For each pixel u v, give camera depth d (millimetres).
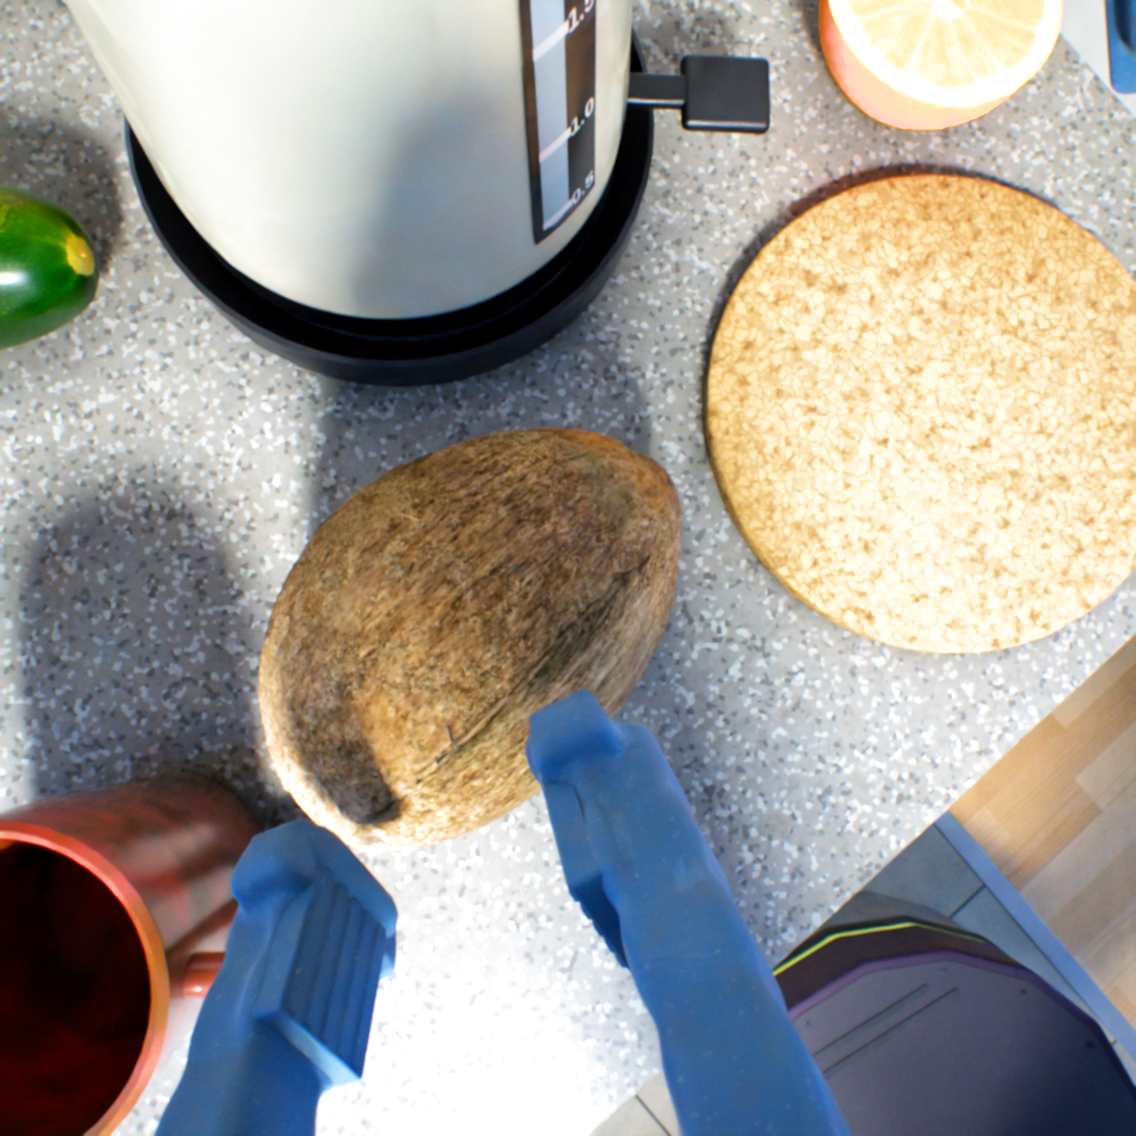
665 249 303
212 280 273
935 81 270
